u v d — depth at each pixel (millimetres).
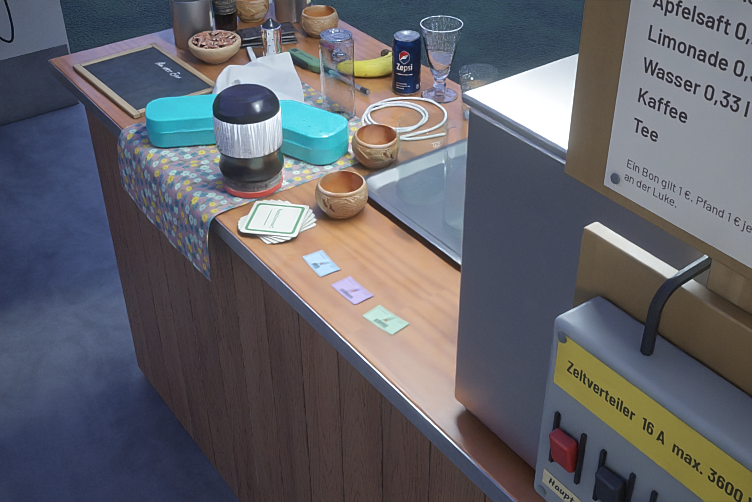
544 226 933
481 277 1056
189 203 1636
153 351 2453
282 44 2170
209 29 2149
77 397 2591
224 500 2297
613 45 631
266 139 1566
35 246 3182
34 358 2723
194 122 1745
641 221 821
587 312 699
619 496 692
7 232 3252
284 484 1940
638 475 678
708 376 642
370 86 1986
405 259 1481
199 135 1761
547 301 971
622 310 702
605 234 703
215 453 2299
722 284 638
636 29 610
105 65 2070
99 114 1930
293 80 2007
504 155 947
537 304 987
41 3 3762
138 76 2022
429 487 1386
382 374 1270
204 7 2112
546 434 757
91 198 3426
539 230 942
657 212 650
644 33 605
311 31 2175
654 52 604
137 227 2177
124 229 2282
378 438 1475
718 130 584
